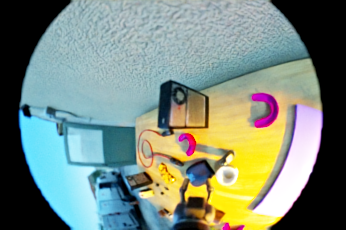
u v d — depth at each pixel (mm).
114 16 58
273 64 115
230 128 166
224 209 121
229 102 172
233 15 55
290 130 63
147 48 137
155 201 353
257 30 59
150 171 403
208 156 197
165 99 141
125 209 2105
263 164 97
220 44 121
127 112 618
